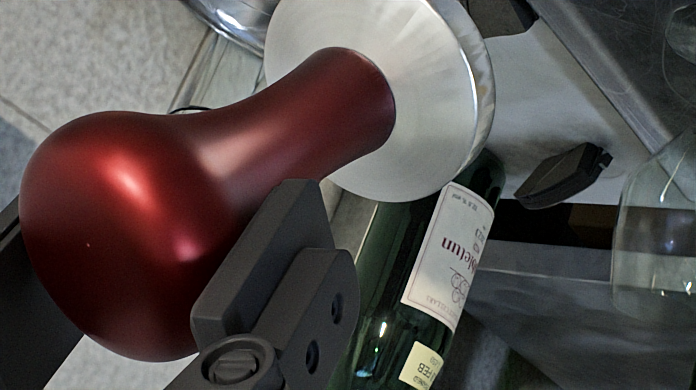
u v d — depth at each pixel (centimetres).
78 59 67.2
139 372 72.1
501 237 106.9
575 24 53.9
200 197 15.8
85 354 68.6
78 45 67.2
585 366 101.6
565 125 66.4
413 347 68.6
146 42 71.4
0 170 63.2
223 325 14.4
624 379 100.9
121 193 15.5
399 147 22.3
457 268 71.3
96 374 69.3
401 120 21.8
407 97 21.6
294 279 16.2
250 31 36.3
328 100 20.3
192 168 16.0
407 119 21.8
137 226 15.5
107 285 16.4
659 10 50.4
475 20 55.9
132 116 16.5
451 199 72.0
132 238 15.6
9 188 63.7
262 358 14.1
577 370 104.2
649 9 50.7
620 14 52.1
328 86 20.6
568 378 108.7
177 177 15.7
